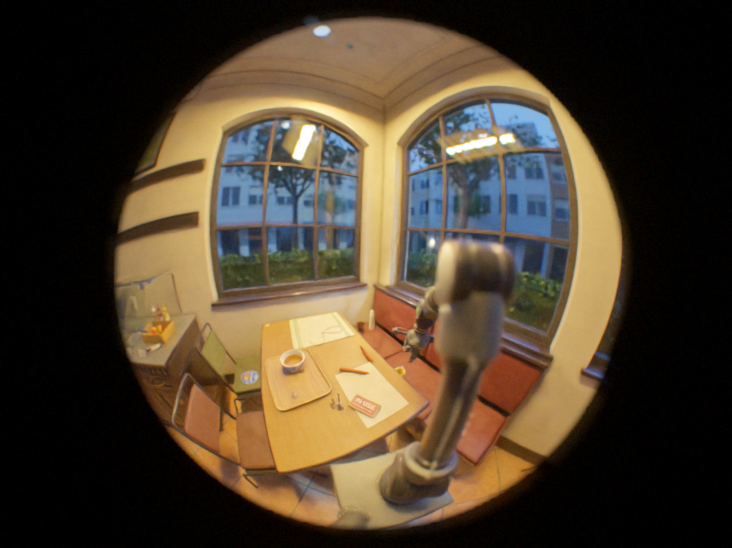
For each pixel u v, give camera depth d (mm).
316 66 632
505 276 162
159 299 602
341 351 972
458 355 168
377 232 1696
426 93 852
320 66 642
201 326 895
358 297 1745
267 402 520
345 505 122
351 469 260
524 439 378
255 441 414
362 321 1707
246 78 454
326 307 1557
